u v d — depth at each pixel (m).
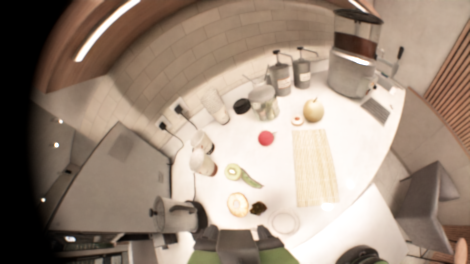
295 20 0.299
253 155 0.336
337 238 0.227
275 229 0.199
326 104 0.436
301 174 0.281
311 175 0.275
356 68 0.305
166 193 0.211
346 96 0.464
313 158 0.303
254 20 0.232
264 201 0.254
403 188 0.761
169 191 0.236
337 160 0.297
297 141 0.337
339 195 0.240
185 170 0.320
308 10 0.258
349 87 0.396
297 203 0.237
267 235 0.094
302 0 0.197
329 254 0.193
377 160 0.271
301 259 0.196
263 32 0.300
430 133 0.406
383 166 1.037
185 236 0.151
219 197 0.261
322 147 0.317
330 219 0.207
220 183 0.288
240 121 0.432
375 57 0.241
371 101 0.437
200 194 0.264
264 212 0.237
